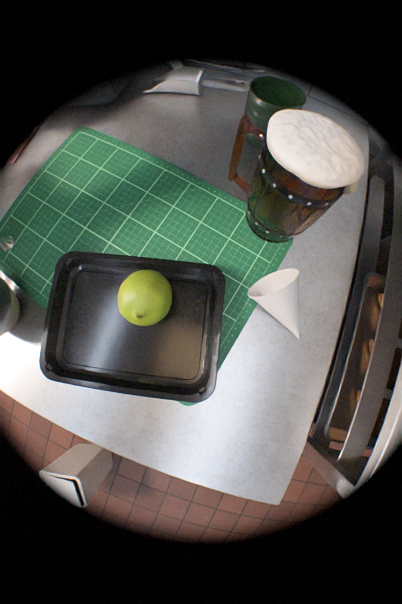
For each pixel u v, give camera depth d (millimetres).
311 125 178
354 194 332
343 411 368
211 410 279
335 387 375
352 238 319
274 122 181
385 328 304
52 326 272
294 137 172
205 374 278
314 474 1071
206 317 292
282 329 296
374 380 293
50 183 323
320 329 297
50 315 269
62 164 329
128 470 1066
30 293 295
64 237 309
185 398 256
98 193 320
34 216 314
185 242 310
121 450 269
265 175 209
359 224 323
